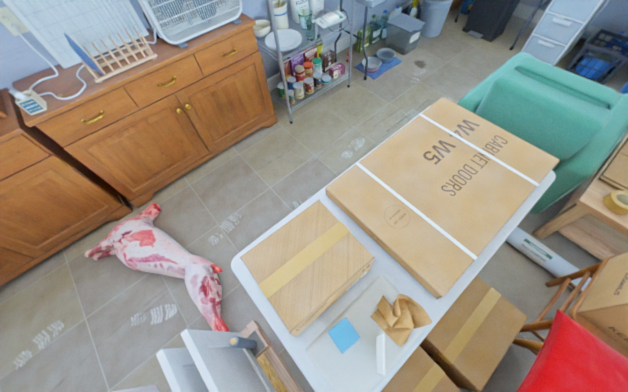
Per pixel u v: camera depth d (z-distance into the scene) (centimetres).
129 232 165.5
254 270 77.0
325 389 72.6
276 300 72.2
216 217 187.9
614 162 141.4
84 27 142.9
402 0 309.5
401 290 85.4
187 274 148.9
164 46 153.3
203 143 197.9
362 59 281.8
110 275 169.2
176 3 142.3
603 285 104.0
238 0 159.0
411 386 106.4
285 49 185.7
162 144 176.7
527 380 88.8
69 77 141.3
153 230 167.6
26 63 141.3
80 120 137.7
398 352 76.3
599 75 241.4
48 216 157.0
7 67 137.7
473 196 95.1
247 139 227.4
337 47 285.1
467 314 119.3
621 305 88.9
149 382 137.4
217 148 209.9
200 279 145.7
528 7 299.8
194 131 186.5
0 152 124.6
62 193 154.2
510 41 285.5
